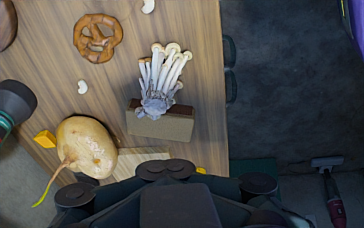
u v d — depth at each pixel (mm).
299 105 1563
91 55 364
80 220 85
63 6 322
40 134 510
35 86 433
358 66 1312
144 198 51
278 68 1384
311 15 1144
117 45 350
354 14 276
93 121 448
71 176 658
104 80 412
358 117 1588
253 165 1950
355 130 1680
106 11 326
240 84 1488
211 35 341
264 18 1186
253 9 1159
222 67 377
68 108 467
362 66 1308
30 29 350
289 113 1619
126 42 358
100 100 446
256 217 81
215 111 443
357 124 1636
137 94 429
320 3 1096
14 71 410
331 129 1693
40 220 624
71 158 412
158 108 322
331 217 1689
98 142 424
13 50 379
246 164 1968
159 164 114
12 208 534
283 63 1357
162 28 339
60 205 88
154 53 325
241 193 99
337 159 1871
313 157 1935
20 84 424
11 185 540
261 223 78
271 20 1189
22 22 342
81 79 414
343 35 1194
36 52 379
